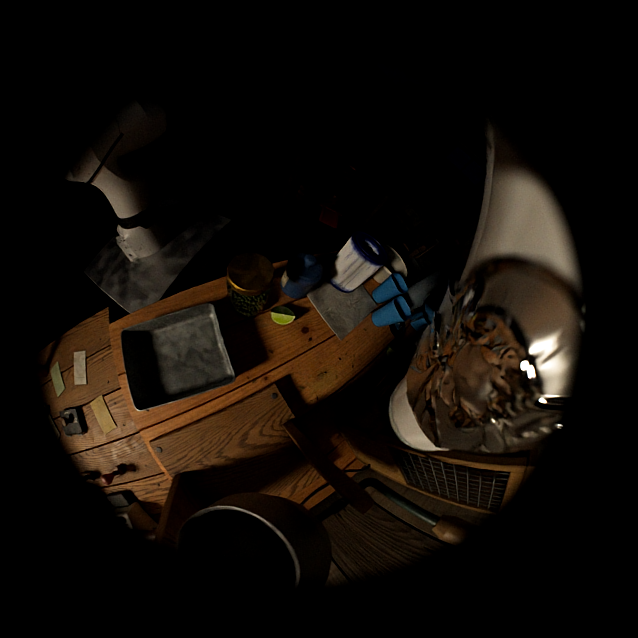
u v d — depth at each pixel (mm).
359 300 444
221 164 1698
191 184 1386
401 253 2534
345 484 95
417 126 1527
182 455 158
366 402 317
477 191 1482
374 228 2465
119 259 268
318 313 379
